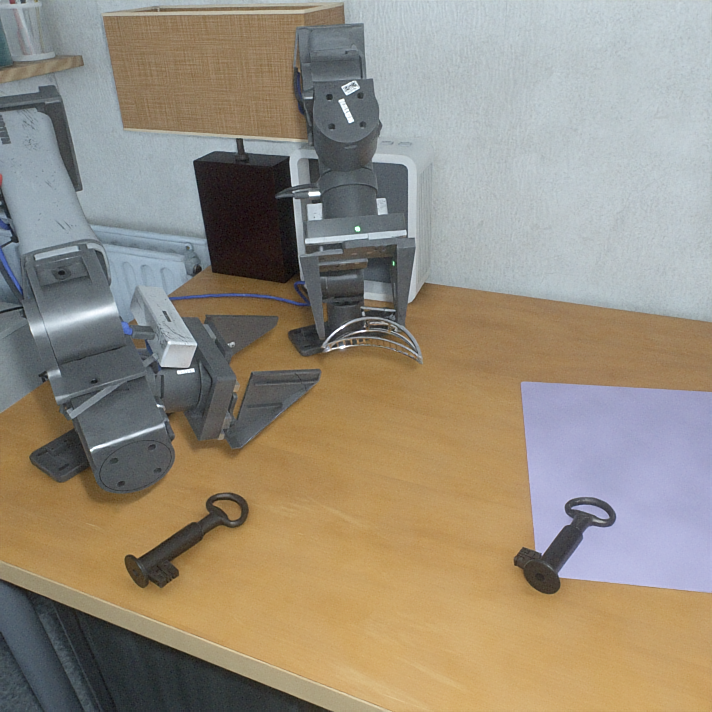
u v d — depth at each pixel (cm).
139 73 108.9
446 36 103.0
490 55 101.9
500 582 64.4
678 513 71.0
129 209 147.6
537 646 58.4
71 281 47.4
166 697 87.5
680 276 108.0
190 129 110.4
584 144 103.3
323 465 80.2
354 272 97.2
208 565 67.7
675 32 91.2
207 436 57.8
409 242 63.1
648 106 97.1
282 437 85.2
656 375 93.8
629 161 102.0
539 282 118.2
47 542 71.3
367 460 80.7
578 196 107.7
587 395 90.1
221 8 113.1
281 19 95.1
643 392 90.2
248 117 105.0
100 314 46.7
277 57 98.2
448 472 78.2
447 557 67.3
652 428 83.5
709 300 108.2
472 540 69.1
